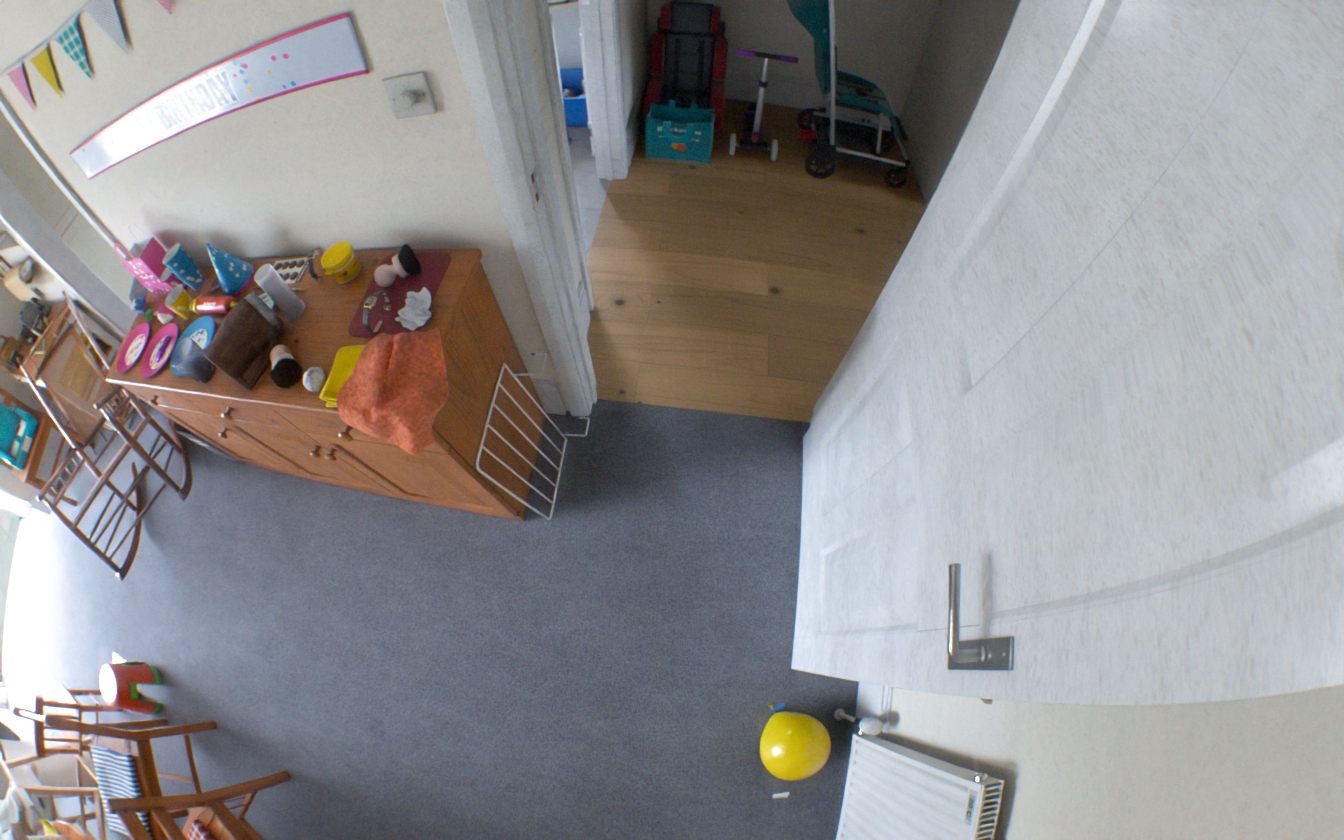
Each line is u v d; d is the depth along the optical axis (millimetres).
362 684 1340
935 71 1915
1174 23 148
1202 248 207
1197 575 207
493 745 1283
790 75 2410
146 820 635
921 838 654
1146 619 253
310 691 1312
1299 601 98
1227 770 171
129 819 428
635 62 2076
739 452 1677
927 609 673
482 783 1226
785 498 1608
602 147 2090
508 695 1353
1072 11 280
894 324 950
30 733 843
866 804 938
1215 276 203
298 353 877
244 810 939
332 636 1402
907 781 794
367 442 1013
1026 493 481
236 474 1646
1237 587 161
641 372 1806
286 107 619
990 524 562
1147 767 300
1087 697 296
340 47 524
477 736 1293
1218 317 201
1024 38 418
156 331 943
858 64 2226
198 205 824
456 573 1511
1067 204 396
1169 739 285
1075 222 386
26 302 1081
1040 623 403
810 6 1497
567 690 1364
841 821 1019
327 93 609
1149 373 291
